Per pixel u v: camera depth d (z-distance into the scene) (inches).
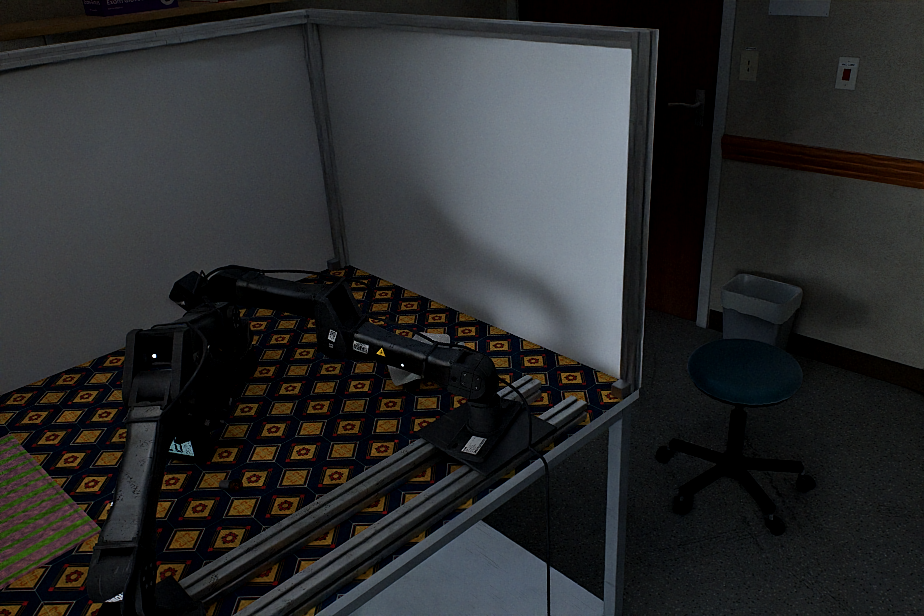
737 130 125.69
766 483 104.43
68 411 66.02
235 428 62.29
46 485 56.93
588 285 64.11
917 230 112.88
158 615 42.77
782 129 120.74
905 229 113.93
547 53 58.80
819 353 130.05
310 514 50.72
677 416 119.20
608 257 61.48
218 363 54.45
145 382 44.39
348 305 58.50
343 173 84.81
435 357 54.89
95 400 67.34
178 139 73.49
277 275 85.51
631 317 60.36
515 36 58.95
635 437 115.13
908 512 98.02
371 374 68.47
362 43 74.53
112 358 73.89
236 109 76.63
